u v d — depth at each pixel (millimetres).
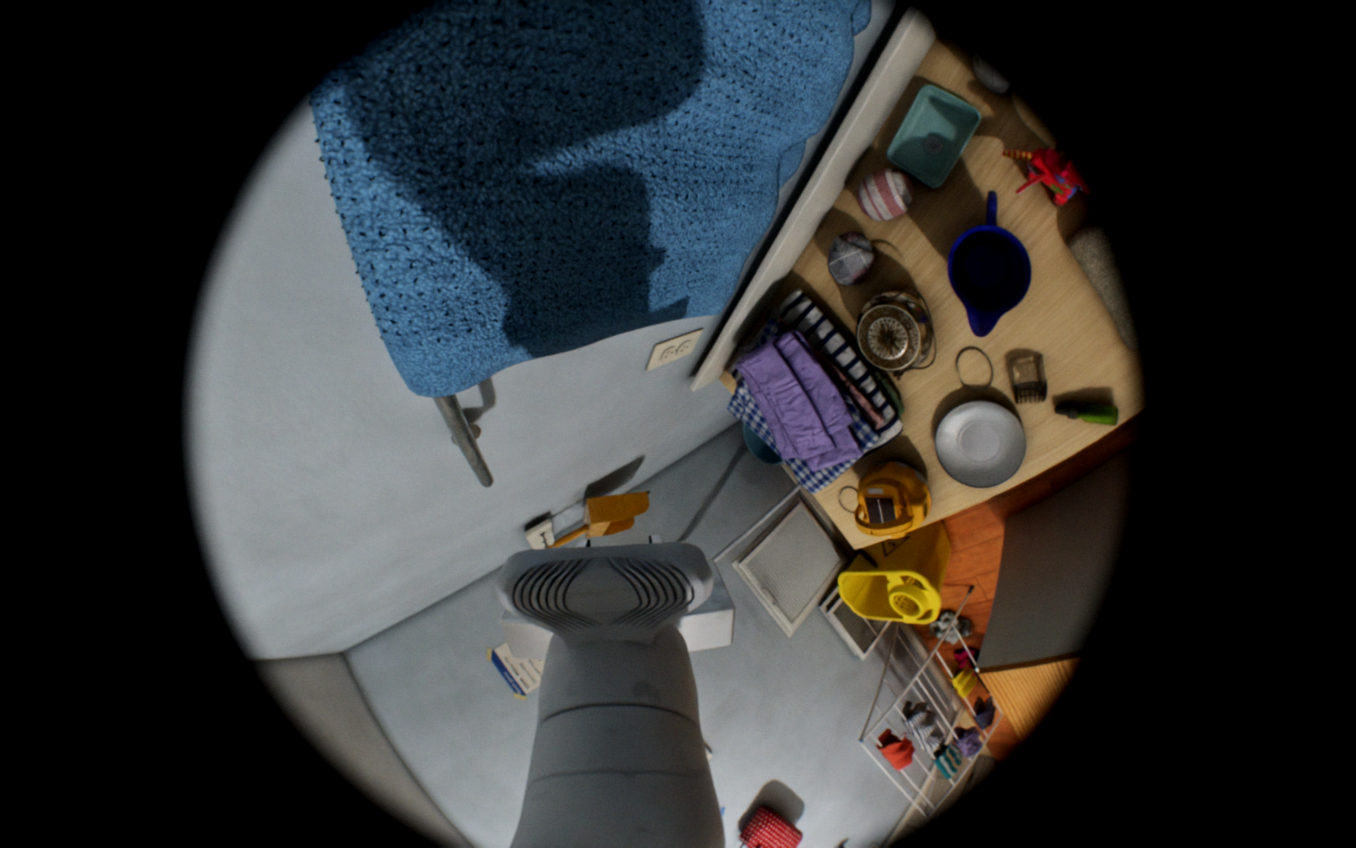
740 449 1814
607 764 65
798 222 401
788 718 1094
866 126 277
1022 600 567
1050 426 267
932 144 252
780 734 1044
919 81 214
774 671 1213
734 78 103
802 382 493
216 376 102
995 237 242
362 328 189
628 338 471
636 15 64
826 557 1585
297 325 142
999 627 576
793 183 374
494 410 398
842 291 469
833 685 1219
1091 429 213
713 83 100
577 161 111
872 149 320
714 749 965
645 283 213
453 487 473
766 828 685
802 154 219
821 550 1599
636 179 132
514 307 159
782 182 245
